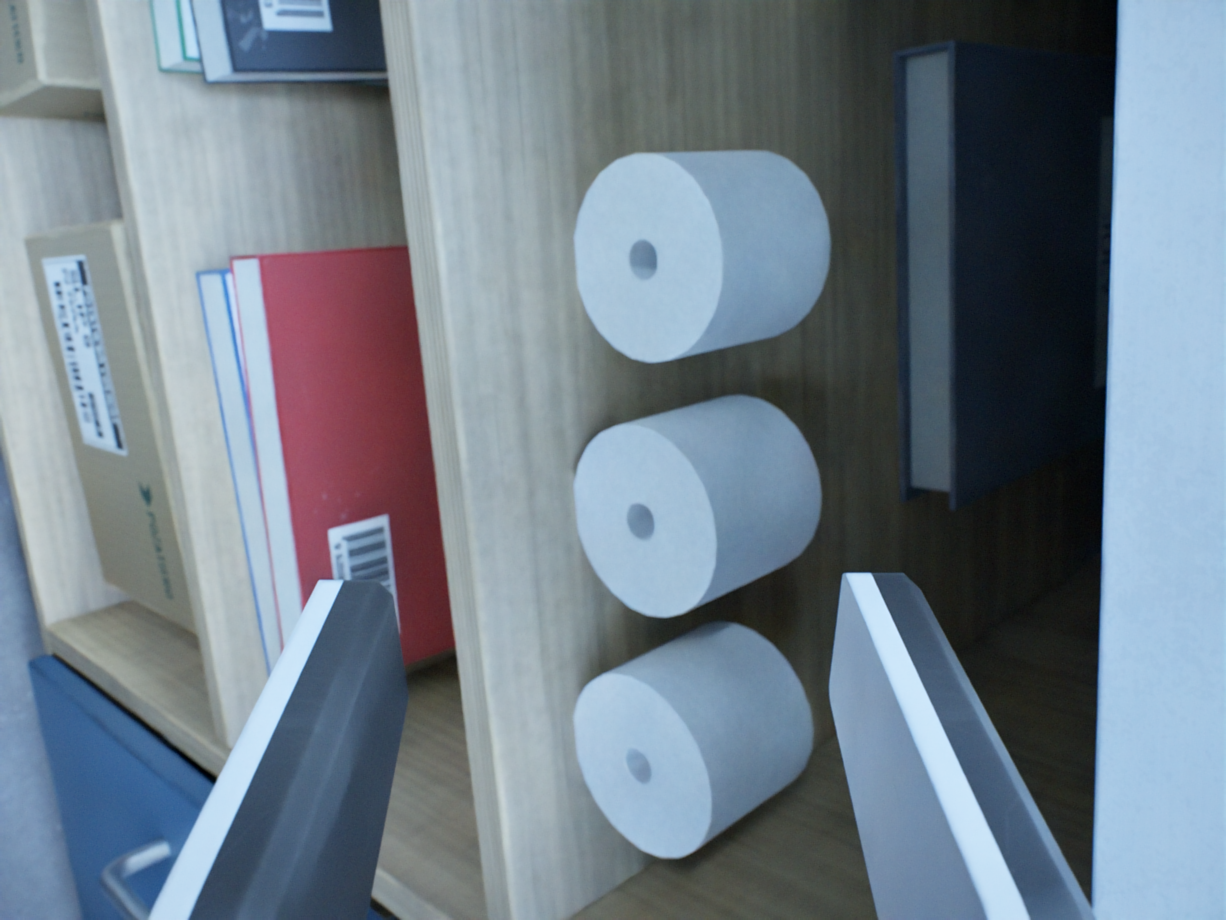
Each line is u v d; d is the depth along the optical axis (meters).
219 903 0.080
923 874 0.094
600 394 0.370
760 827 0.438
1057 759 0.471
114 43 0.468
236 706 0.544
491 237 0.329
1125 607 0.130
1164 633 0.127
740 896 0.396
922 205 0.489
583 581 0.374
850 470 0.489
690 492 0.325
